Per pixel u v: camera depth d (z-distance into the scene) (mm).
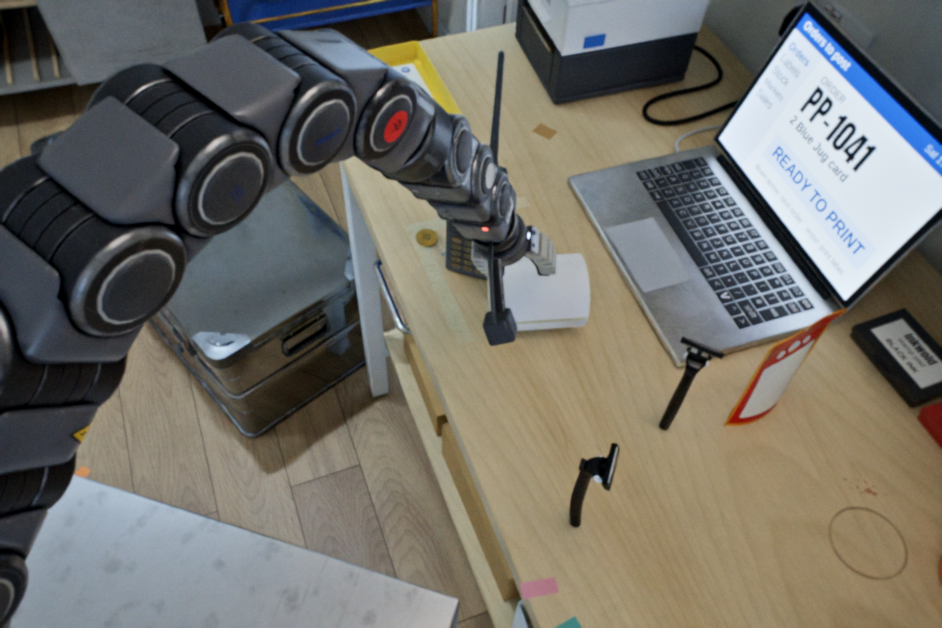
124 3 2174
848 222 923
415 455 1823
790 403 883
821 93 947
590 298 961
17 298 305
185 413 1867
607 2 1052
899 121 864
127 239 305
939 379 885
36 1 2117
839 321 947
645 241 1001
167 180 311
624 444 845
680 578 763
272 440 1833
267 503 1743
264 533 1703
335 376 1907
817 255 963
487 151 567
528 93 1186
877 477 834
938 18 939
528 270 871
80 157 314
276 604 719
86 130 318
